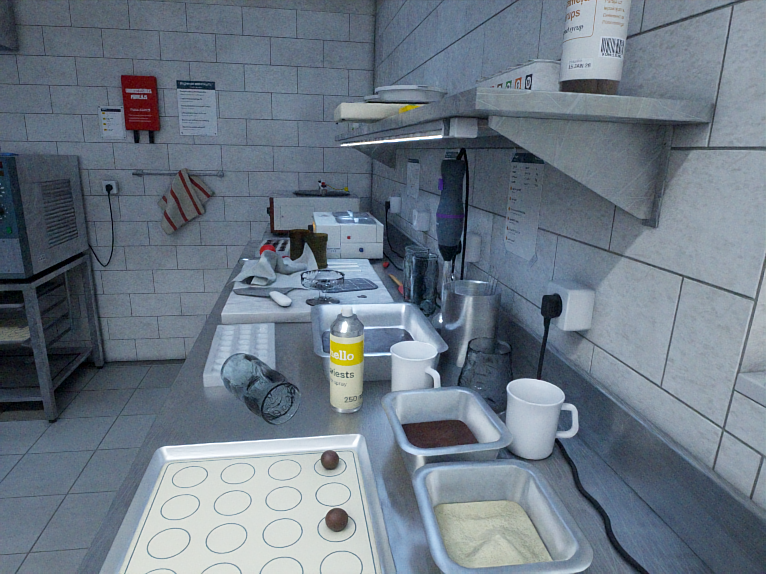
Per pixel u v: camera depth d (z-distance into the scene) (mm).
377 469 683
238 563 514
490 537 532
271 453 707
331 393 831
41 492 1882
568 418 810
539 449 705
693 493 547
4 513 1763
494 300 987
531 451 706
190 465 672
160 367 3005
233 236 2978
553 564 449
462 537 546
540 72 683
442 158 1546
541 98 493
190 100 2730
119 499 607
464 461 601
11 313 2876
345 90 2859
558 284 783
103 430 2317
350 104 996
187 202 2831
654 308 629
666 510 589
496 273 1138
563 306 766
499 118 559
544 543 533
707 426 546
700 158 549
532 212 955
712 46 527
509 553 506
